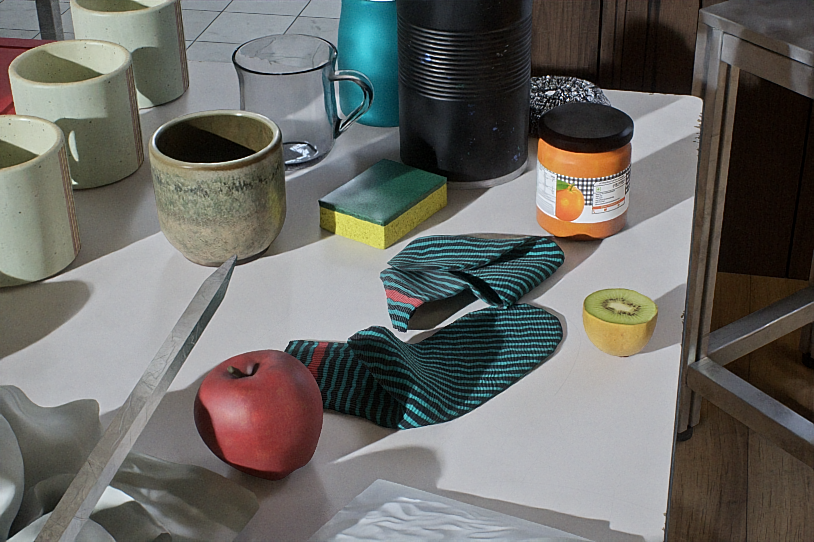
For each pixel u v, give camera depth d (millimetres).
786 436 1738
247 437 706
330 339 855
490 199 1008
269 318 876
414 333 859
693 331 1830
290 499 726
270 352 735
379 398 794
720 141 1700
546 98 1099
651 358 830
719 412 1990
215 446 719
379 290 903
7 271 905
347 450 760
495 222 978
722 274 2317
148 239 967
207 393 716
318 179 1041
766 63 1567
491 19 955
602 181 926
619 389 804
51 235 911
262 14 3420
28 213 891
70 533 449
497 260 914
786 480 1857
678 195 1008
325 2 3484
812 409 1991
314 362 825
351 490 731
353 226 953
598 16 2139
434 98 989
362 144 1091
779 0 1646
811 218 2235
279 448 713
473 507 709
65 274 928
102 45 1057
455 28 956
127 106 1025
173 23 1141
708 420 1974
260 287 909
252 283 913
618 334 804
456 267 890
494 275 888
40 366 835
